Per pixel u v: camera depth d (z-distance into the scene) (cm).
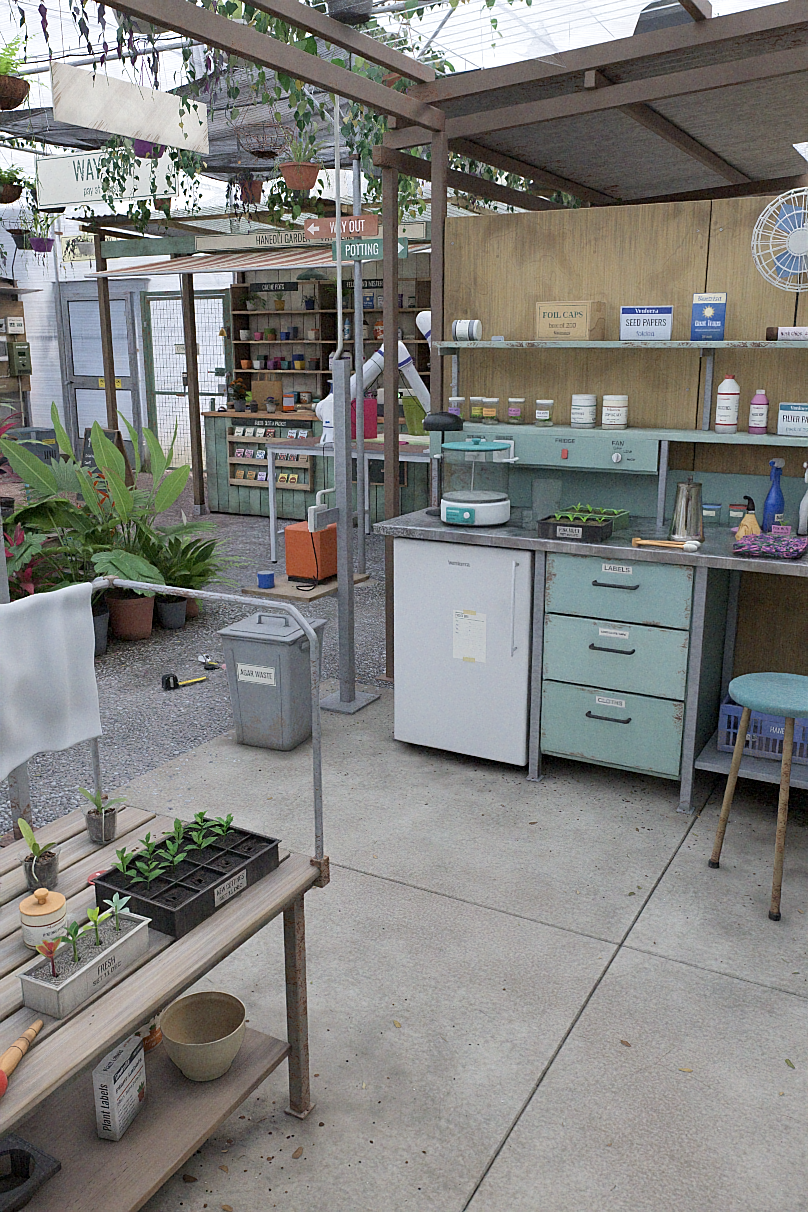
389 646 468.2
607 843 317.1
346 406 407.8
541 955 259.2
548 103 383.9
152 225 922.0
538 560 343.5
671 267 365.2
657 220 364.0
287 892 184.5
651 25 379.4
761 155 555.7
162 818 213.1
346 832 324.4
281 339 1057.1
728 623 372.4
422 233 759.1
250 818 334.0
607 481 387.5
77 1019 149.7
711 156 532.3
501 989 245.6
